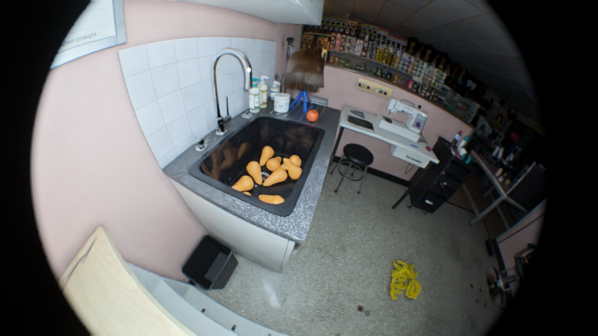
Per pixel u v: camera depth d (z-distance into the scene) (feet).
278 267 2.394
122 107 0.791
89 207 0.606
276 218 1.216
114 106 0.710
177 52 1.063
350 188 5.323
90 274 0.372
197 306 1.967
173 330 0.415
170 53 0.995
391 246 3.657
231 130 2.175
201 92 1.655
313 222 4.211
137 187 1.167
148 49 0.758
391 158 5.229
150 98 1.029
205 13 1.070
